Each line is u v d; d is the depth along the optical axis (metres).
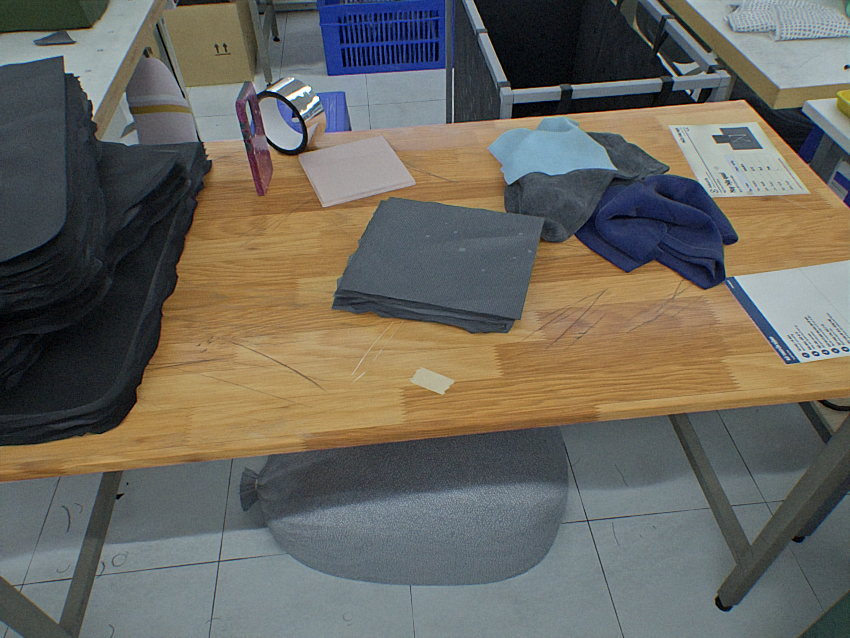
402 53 2.988
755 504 1.429
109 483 1.311
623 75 1.721
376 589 1.319
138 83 1.774
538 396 0.702
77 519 1.449
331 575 1.341
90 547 1.217
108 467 0.665
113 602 1.317
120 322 0.743
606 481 1.477
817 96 1.198
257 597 1.315
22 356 0.674
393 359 0.745
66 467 0.657
